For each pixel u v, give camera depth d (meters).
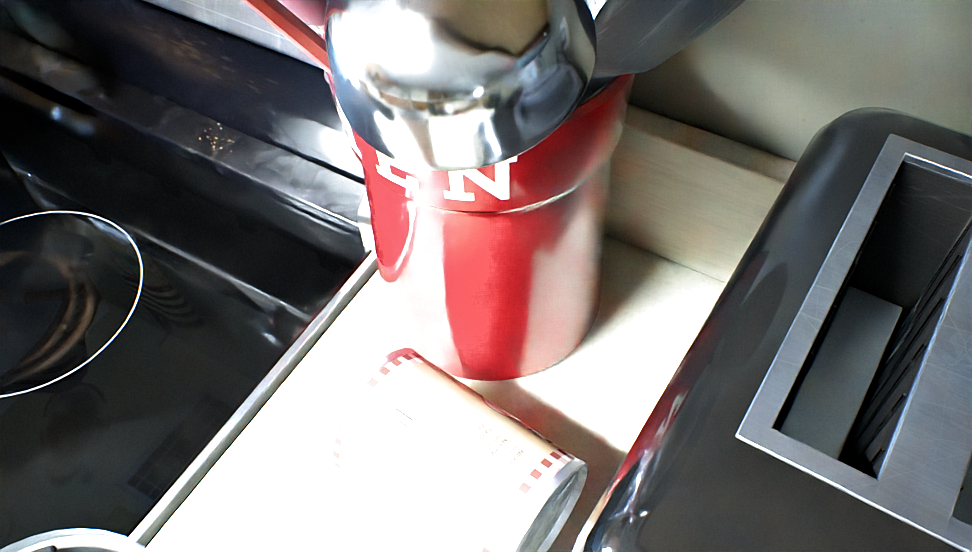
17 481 0.472
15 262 0.567
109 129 0.643
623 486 0.267
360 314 0.537
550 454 0.400
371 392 0.416
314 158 0.599
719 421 0.270
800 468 0.259
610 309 0.532
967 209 0.339
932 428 0.265
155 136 0.625
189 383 0.506
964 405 0.269
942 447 0.261
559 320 0.474
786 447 0.263
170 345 0.523
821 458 0.260
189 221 0.584
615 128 0.383
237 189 0.601
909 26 0.382
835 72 0.418
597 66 0.326
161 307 0.540
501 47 0.224
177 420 0.491
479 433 0.401
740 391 0.276
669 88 0.479
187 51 0.584
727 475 0.259
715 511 0.253
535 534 0.415
